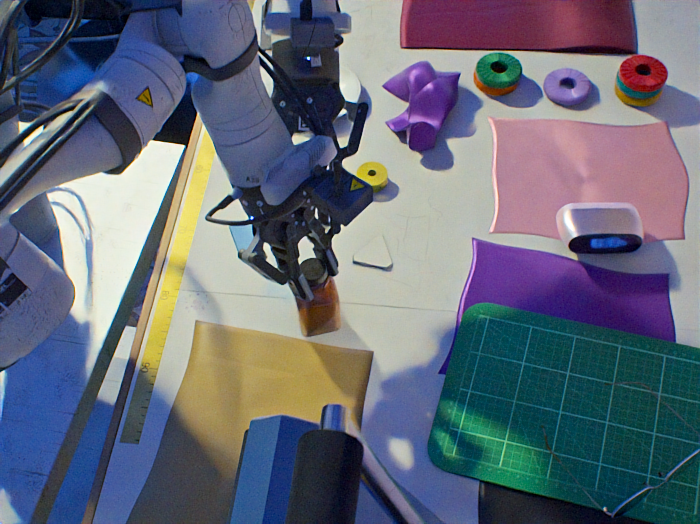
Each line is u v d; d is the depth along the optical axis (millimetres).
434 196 1327
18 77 1248
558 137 1378
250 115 987
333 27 1039
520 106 1413
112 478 1115
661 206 1304
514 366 1174
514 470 1100
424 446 1124
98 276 1465
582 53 1469
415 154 1370
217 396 1168
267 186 985
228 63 940
